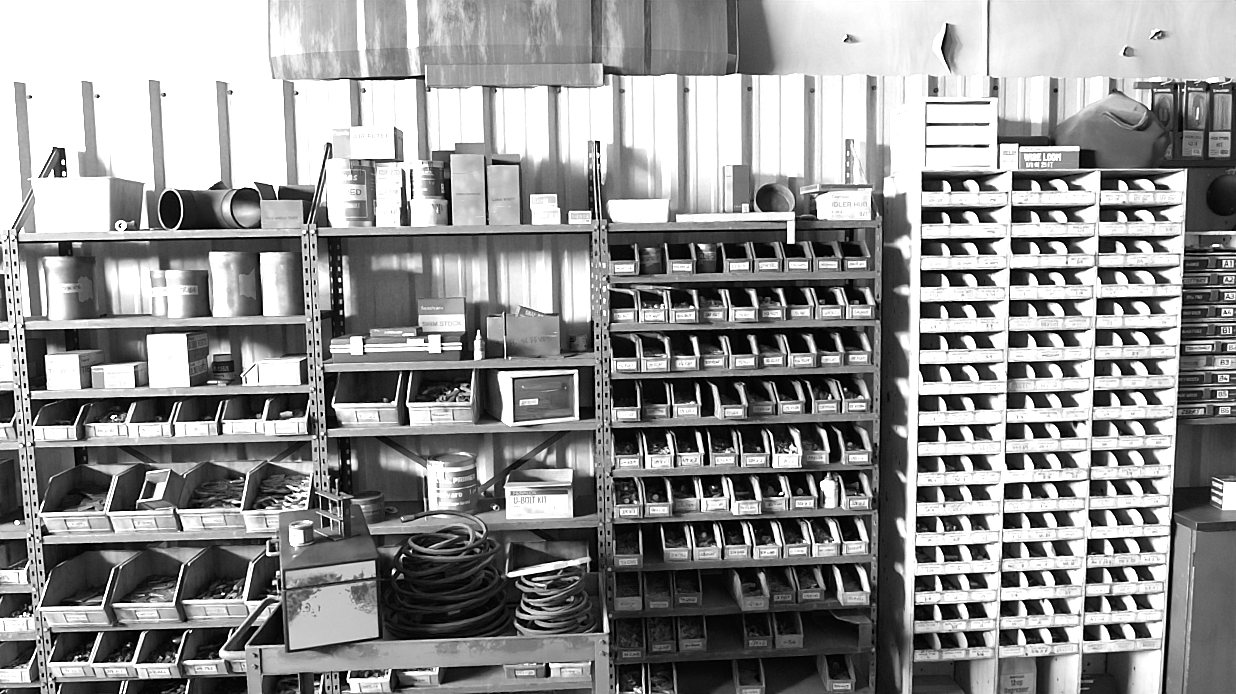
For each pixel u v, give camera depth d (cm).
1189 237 340.6
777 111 331.2
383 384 319.5
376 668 230.7
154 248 319.4
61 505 298.4
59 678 296.4
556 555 330.9
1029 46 349.7
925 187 321.4
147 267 322.5
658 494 317.5
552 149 326.4
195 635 302.5
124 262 322.0
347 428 295.0
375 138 289.7
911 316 308.2
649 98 327.8
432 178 292.0
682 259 323.9
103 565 314.2
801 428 332.0
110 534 293.1
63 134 316.1
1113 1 349.4
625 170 330.0
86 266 290.8
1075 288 306.9
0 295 287.8
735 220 295.8
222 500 300.4
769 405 303.4
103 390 288.2
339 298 321.8
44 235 282.4
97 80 329.2
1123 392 325.5
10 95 311.3
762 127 331.7
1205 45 353.7
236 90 318.4
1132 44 351.8
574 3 317.3
